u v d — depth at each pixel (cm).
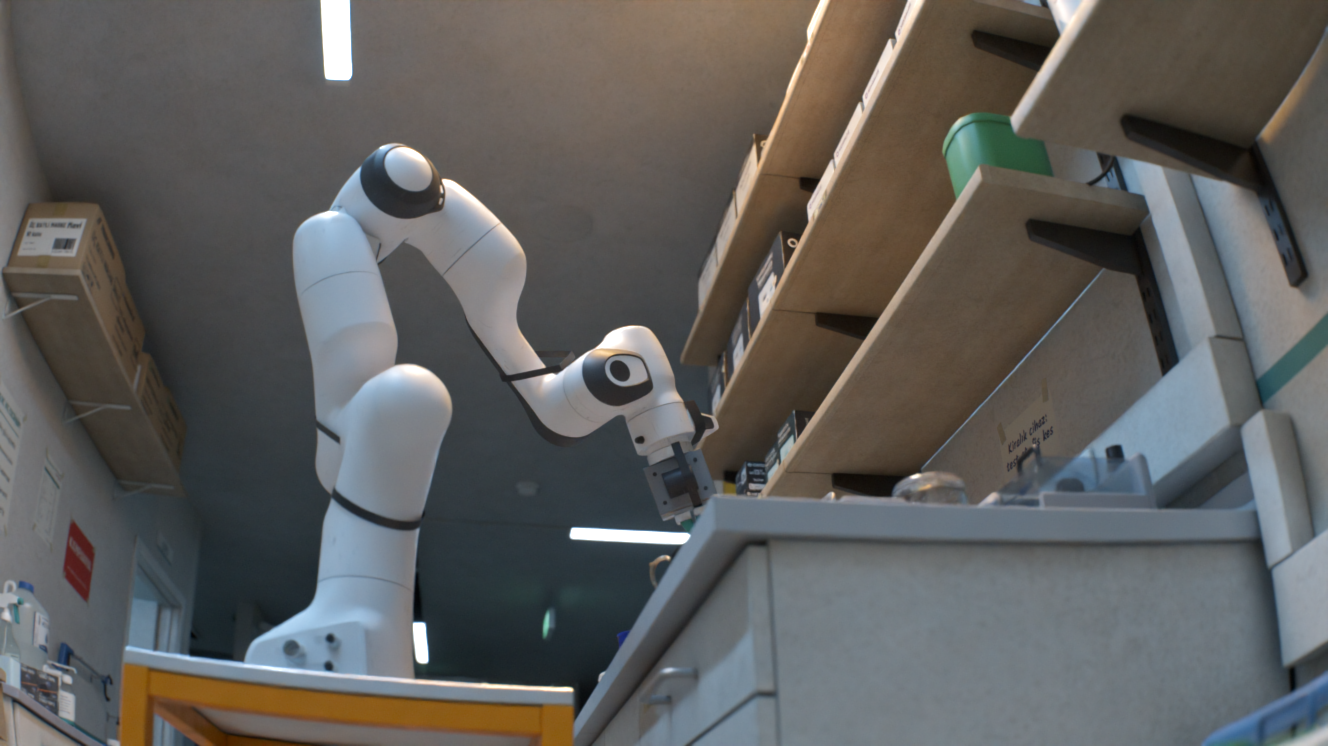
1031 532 87.9
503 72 273.5
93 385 328.8
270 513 549.0
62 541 334.3
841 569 84.2
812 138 210.5
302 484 513.6
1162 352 118.2
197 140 288.6
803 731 77.1
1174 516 91.5
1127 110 96.9
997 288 136.7
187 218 321.5
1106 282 134.1
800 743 76.6
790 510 84.8
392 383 113.8
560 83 278.1
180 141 288.2
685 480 146.8
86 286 278.7
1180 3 83.1
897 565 85.3
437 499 530.6
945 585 85.1
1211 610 88.5
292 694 89.2
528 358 152.4
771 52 269.1
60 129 275.4
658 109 288.2
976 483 169.3
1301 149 92.2
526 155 303.9
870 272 193.2
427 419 114.2
